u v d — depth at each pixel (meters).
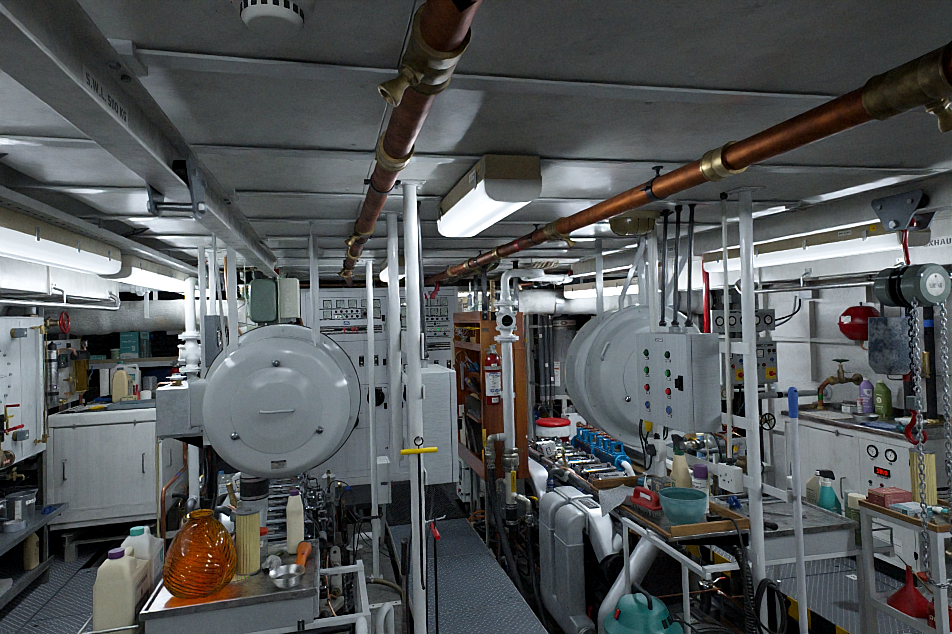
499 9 0.831
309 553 2.299
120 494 4.274
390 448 6.040
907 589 2.407
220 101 1.145
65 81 0.731
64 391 4.546
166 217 2.300
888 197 2.004
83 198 1.974
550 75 1.060
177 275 3.864
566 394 6.561
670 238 3.339
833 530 2.483
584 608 3.565
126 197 1.970
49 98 0.784
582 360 2.981
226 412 2.509
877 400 4.132
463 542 4.348
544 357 6.525
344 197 1.983
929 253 2.976
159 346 5.968
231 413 2.510
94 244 2.422
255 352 2.541
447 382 1.946
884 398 4.085
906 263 1.989
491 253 3.291
